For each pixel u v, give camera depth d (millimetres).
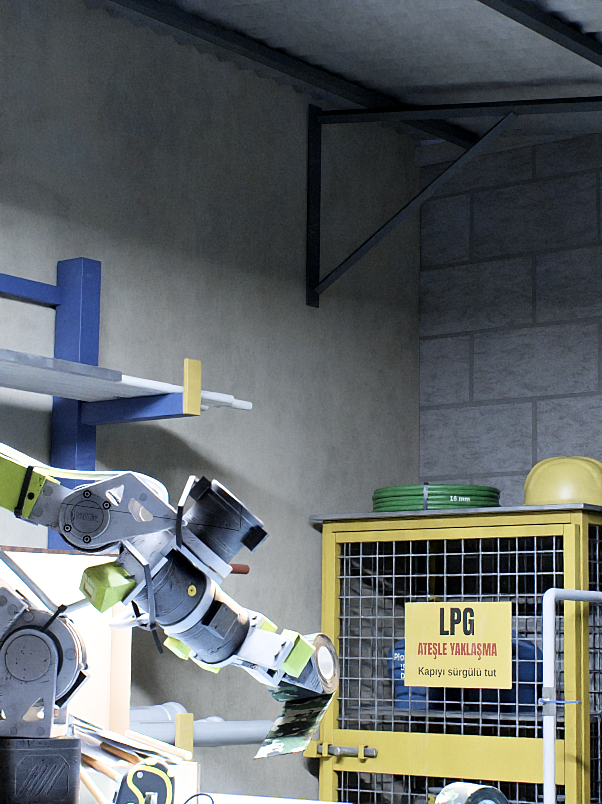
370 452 4856
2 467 1477
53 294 3920
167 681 4158
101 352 4069
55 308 3966
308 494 4628
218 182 4439
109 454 4065
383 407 4919
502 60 4195
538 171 4901
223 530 1469
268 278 4566
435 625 4304
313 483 4648
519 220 4920
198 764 2077
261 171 4577
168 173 4296
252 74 4578
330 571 4513
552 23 3736
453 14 3837
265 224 4573
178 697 4184
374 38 4078
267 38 4249
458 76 4373
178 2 4020
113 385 3621
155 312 4222
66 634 1460
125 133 4188
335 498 4717
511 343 4889
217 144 4447
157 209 4255
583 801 4031
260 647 1490
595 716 4163
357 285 4867
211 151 4427
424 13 3875
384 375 4935
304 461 4625
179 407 3691
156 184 4259
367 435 4851
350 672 4711
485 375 4928
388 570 4765
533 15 3676
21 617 1463
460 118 4825
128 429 4120
